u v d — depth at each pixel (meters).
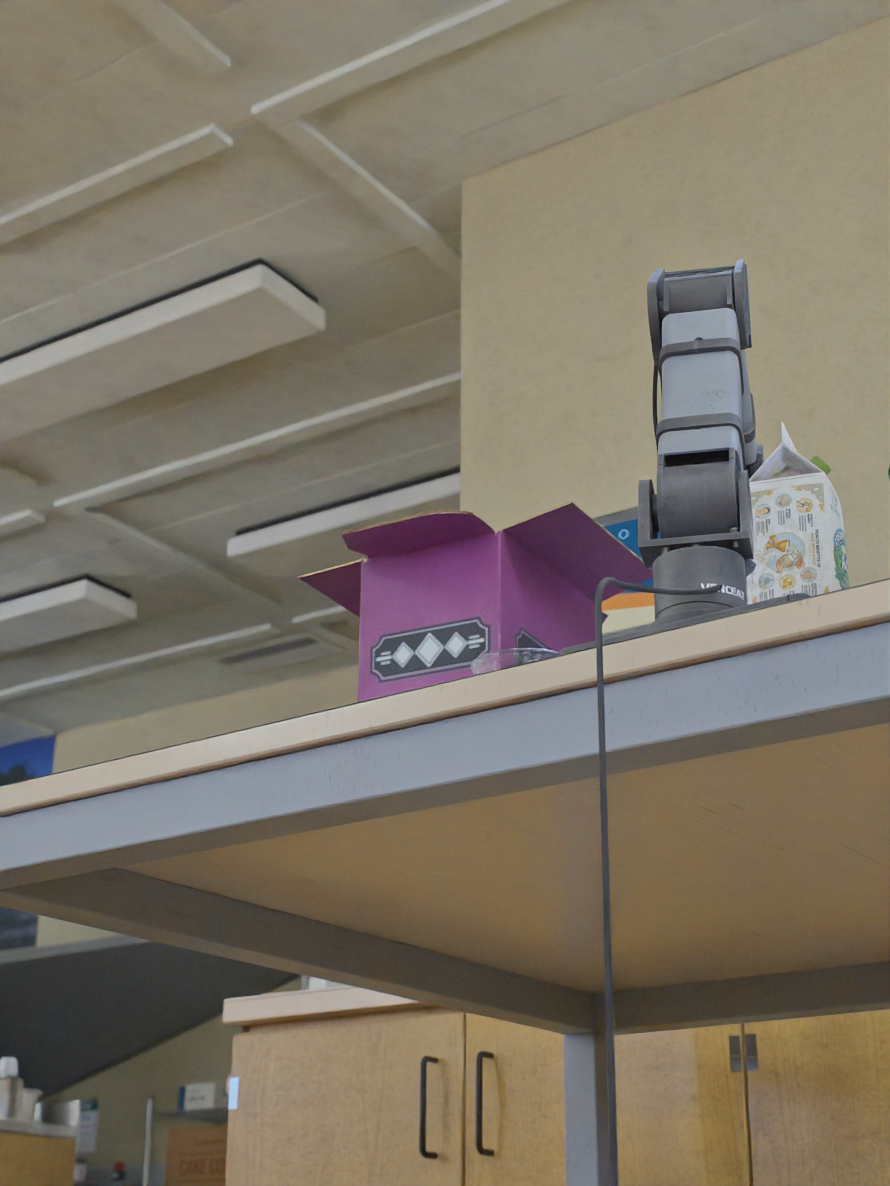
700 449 1.302
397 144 4.252
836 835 1.603
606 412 3.902
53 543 6.447
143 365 5.039
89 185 4.378
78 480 5.962
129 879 1.739
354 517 6.011
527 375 4.063
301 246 4.658
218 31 3.882
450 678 1.810
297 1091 2.860
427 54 3.918
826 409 3.593
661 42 3.909
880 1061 2.355
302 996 2.886
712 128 3.998
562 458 3.928
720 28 3.866
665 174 4.030
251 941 1.860
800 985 2.209
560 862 1.702
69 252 4.689
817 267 3.718
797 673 1.138
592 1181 2.291
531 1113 2.615
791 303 3.725
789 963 2.173
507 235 4.240
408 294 4.874
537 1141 2.594
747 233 3.848
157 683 7.858
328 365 5.236
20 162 4.326
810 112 3.860
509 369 4.099
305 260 4.720
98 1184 6.895
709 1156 2.442
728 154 3.948
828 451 3.559
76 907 1.675
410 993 2.094
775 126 3.901
